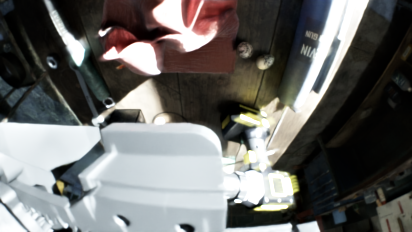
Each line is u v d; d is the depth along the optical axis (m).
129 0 0.190
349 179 1.574
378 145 1.332
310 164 2.192
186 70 0.302
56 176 0.077
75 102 0.373
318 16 0.162
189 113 0.397
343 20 0.183
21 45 0.945
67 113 1.709
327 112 1.552
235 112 0.348
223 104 0.371
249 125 0.338
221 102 0.366
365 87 1.228
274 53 0.267
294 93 0.266
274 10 0.208
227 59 0.281
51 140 0.075
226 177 0.250
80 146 0.098
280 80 0.311
